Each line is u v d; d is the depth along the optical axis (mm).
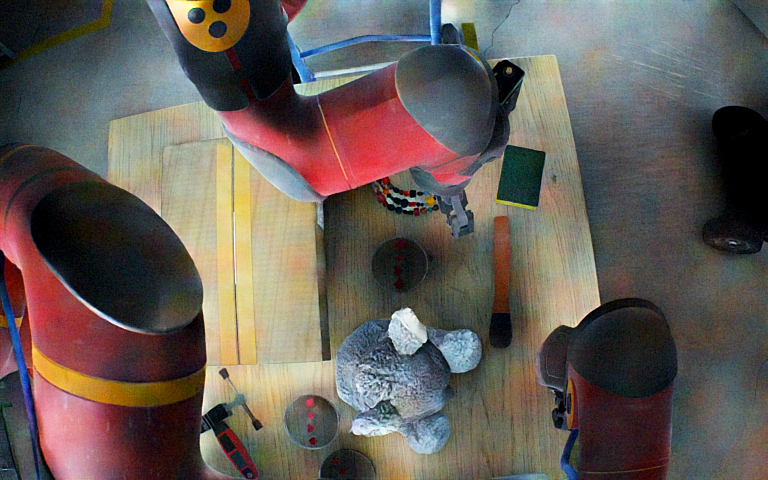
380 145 478
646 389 441
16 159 425
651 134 1718
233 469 811
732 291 1609
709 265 1631
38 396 268
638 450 432
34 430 320
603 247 1672
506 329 788
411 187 864
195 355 295
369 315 836
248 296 786
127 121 926
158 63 1905
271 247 796
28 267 282
